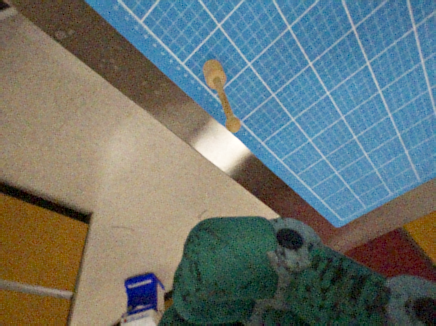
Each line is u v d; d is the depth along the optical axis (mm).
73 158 1415
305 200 480
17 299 1162
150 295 2338
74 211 1670
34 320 1167
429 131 412
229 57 275
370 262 2232
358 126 376
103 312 2727
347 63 306
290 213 500
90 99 1218
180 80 282
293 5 254
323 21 270
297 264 62
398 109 369
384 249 2216
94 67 261
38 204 1521
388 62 316
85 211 1700
